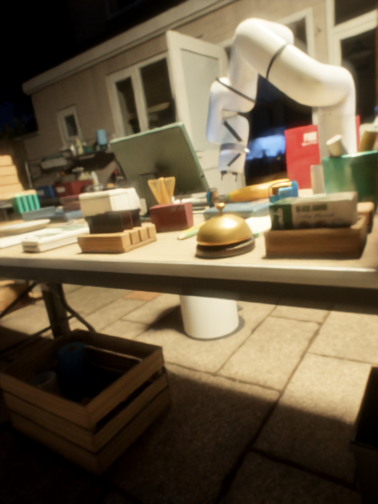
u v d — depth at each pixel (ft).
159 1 16.927
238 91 3.075
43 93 17.875
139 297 8.478
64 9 26.863
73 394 4.606
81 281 1.917
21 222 3.839
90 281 1.871
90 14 19.468
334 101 2.496
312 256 1.217
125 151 3.002
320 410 3.896
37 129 22.867
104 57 14.856
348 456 3.263
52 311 5.893
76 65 15.767
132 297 8.558
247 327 6.090
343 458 3.250
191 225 2.251
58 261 1.936
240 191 3.222
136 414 3.962
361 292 1.090
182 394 4.552
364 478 2.185
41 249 2.160
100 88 15.652
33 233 3.181
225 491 3.123
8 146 19.210
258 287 1.293
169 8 12.492
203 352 5.493
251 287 1.310
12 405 4.177
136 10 17.537
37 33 27.099
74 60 15.753
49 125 18.289
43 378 4.383
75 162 17.310
